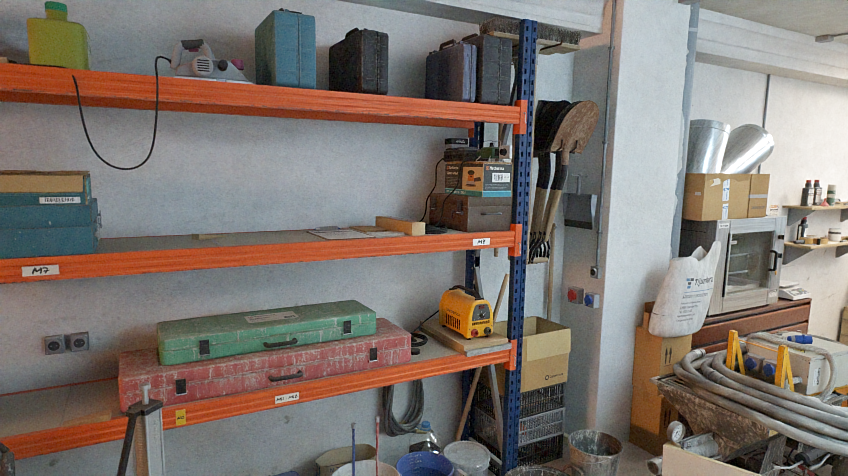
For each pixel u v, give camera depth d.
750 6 3.423
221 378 2.104
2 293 2.136
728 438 2.753
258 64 2.270
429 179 3.008
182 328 2.177
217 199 2.480
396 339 2.463
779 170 4.690
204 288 2.504
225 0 2.386
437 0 2.638
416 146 2.941
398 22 2.795
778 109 4.560
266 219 2.600
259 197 2.571
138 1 2.227
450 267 3.155
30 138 2.114
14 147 2.093
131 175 2.299
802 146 4.817
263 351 2.237
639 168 3.286
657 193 3.397
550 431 3.328
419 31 2.859
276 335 2.237
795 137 4.743
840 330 5.641
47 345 2.191
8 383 2.185
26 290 2.173
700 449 2.726
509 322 2.765
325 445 2.915
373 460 2.854
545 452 3.279
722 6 3.432
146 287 2.385
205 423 2.589
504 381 3.039
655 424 3.367
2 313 2.145
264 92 2.017
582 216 3.351
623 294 3.368
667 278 3.268
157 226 2.374
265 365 2.181
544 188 3.239
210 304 2.527
